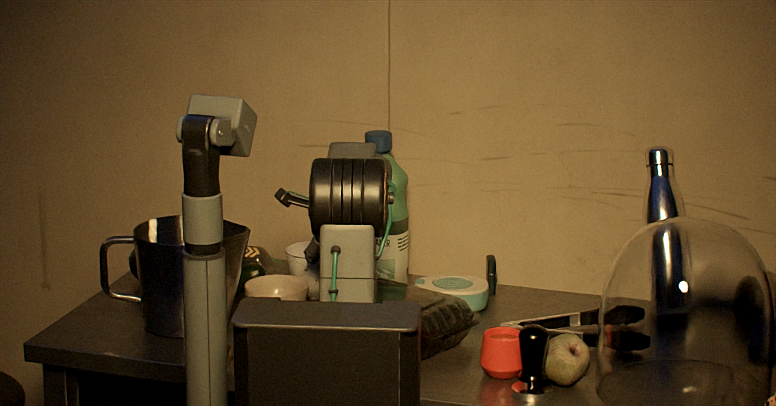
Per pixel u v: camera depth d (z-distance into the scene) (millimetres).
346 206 2584
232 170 3451
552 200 3276
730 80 3129
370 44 3310
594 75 3199
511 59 3237
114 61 3471
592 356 3011
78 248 3591
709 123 3158
